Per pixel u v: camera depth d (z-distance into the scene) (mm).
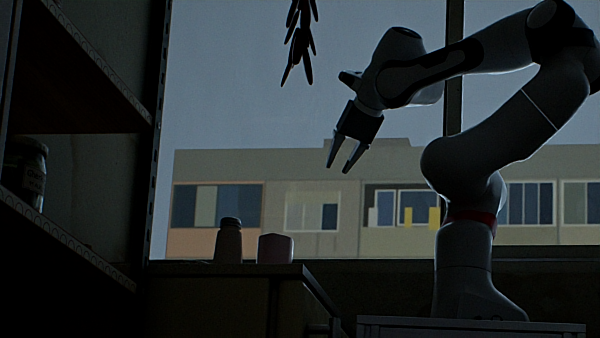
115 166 2681
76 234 2466
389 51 2462
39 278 1882
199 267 2028
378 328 1906
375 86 2397
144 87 2868
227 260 2088
